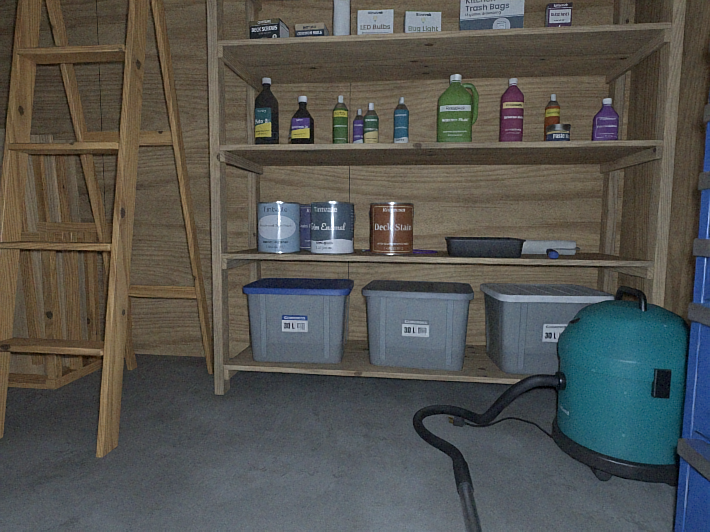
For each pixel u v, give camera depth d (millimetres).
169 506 1039
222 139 1657
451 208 2000
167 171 2140
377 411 1580
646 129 1729
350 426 1460
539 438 1391
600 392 1120
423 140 1987
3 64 2190
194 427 1442
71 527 965
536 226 1964
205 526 972
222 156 1635
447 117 1631
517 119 1586
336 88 2012
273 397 1698
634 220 1807
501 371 1660
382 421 1500
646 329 1086
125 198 1331
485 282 2011
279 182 2081
